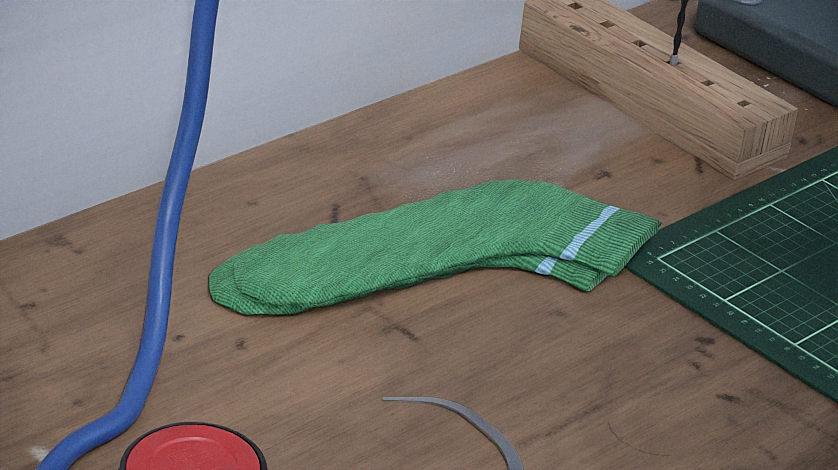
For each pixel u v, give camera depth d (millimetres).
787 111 1237
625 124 1279
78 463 962
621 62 1278
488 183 1173
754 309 1114
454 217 1140
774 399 1052
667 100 1256
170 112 1260
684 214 1196
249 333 1060
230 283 1082
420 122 1259
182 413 1000
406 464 982
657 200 1206
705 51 1372
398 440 997
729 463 1004
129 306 1071
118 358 1033
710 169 1242
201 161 1300
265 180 1187
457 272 1120
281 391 1022
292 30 1301
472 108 1279
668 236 1168
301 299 1067
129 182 1264
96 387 1012
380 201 1179
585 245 1128
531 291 1115
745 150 1224
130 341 1046
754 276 1141
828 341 1094
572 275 1120
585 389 1045
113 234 1127
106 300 1074
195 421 996
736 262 1152
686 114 1247
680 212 1197
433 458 988
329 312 1082
